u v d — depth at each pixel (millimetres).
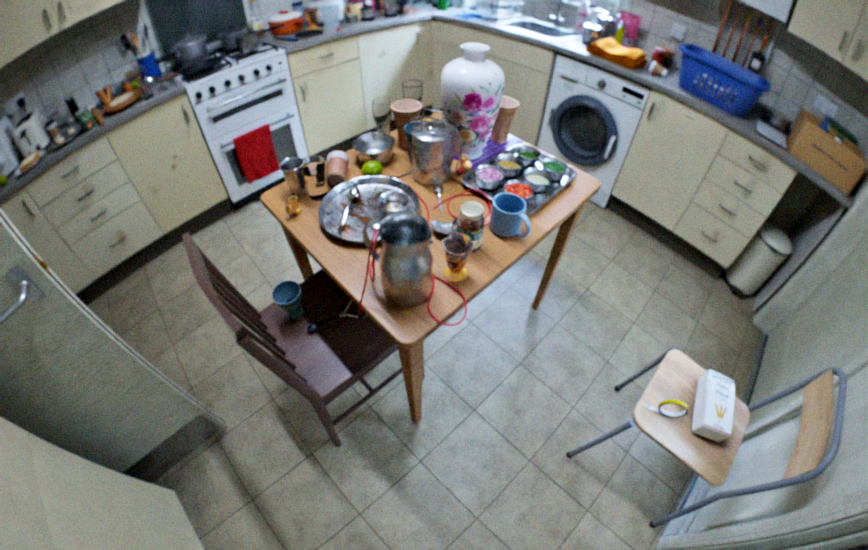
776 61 1257
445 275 864
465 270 874
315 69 1930
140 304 1698
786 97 1321
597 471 1222
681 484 1152
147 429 980
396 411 1395
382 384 1252
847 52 771
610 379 1469
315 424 1350
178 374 1453
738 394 1376
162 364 1479
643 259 1930
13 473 384
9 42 762
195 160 1740
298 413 1376
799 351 1138
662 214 1867
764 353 1485
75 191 1301
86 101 1439
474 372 1505
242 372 1480
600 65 1632
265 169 2040
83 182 1314
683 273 1866
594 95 1796
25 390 571
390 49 2197
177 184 1736
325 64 1954
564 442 1304
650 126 1641
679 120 1500
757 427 953
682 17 1535
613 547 1033
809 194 1471
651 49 1806
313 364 1031
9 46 773
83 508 540
